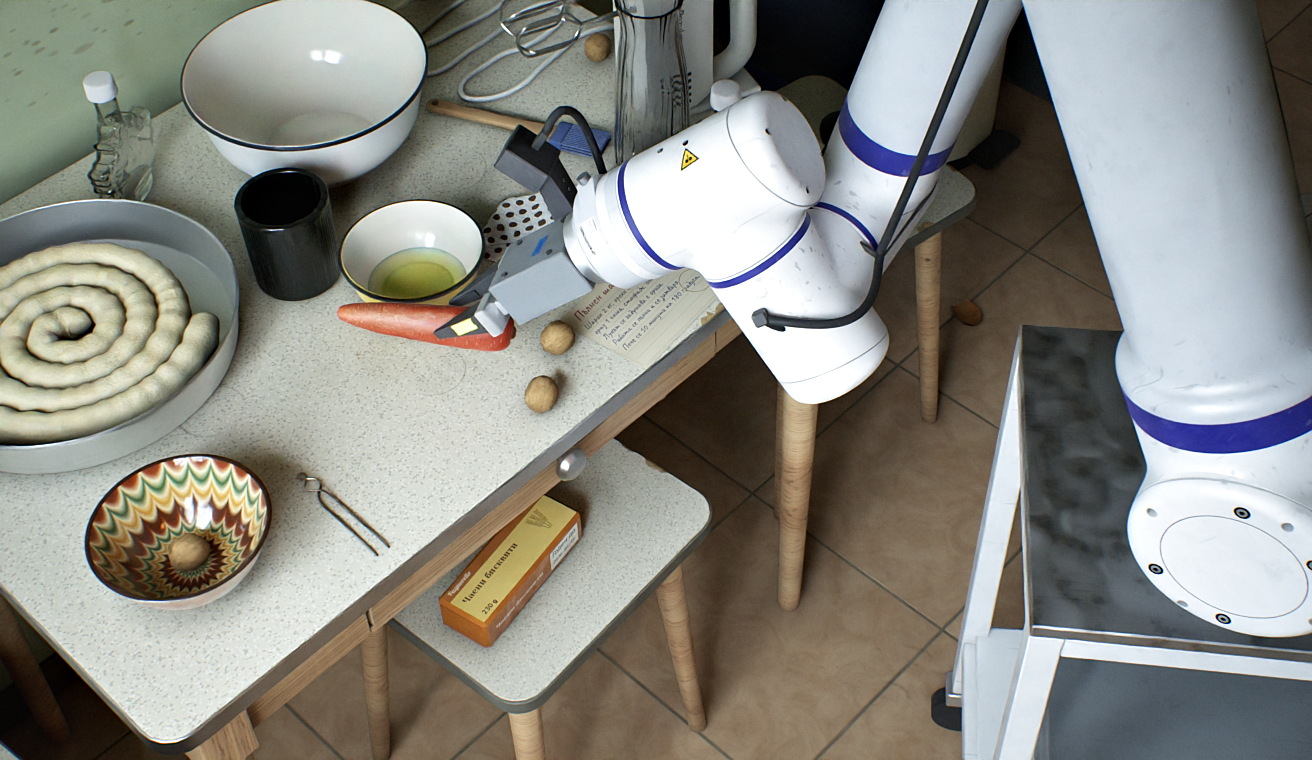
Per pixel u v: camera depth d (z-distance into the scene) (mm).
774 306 1372
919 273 2290
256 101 1831
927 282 2295
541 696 1707
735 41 1837
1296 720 1809
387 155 1731
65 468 1519
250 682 1375
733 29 1828
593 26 1952
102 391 1544
